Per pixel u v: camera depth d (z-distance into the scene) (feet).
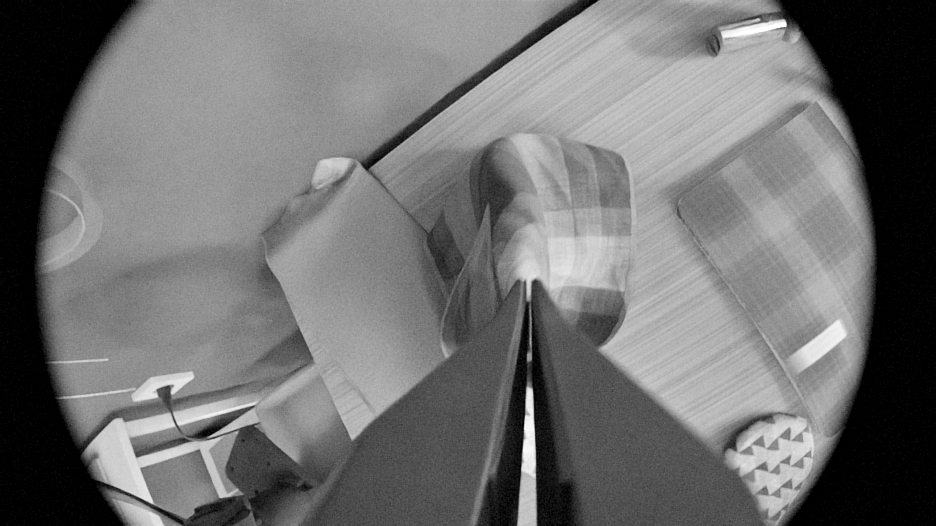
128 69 0.573
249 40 0.673
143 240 0.971
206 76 0.686
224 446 3.269
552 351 0.216
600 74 0.946
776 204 0.767
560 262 0.833
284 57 0.749
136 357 1.520
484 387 0.188
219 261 1.272
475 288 0.561
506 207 0.559
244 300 1.632
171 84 0.655
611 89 0.934
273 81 0.787
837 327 0.696
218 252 1.224
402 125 1.161
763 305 0.759
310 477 1.093
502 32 1.012
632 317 0.869
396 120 1.126
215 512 0.793
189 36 0.596
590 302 0.898
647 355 0.849
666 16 0.901
